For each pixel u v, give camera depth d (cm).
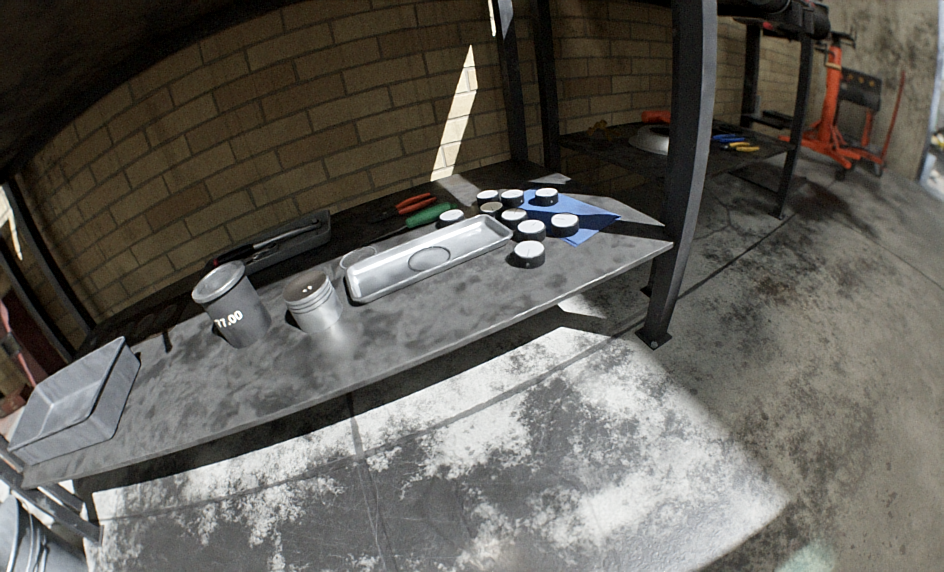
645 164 70.3
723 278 77.6
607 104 104.4
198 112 55.7
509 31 72.3
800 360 51.7
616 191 127.6
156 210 60.2
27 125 20.3
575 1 79.8
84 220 47.9
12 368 37.4
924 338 39.0
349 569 36.4
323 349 41.5
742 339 60.7
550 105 88.5
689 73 35.4
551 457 49.9
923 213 83.0
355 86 71.3
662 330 63.5
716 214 105.1
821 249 78.9
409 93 78.0
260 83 60.2
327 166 78.6
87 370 35.3
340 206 85.6
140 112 47.0
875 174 125.9
